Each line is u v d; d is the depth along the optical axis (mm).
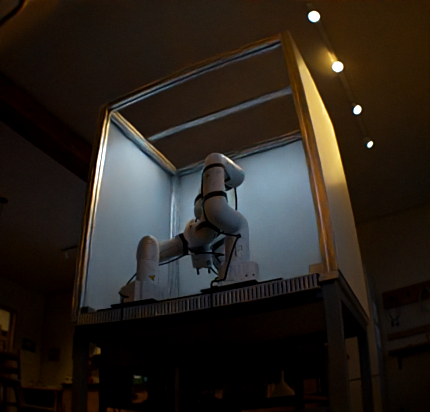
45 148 3347
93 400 5002
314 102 1654
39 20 2460
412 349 3874
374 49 2712
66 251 5529
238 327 1525
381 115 3325
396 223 4719
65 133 3378
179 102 3232
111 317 1372
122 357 2317
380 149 3731
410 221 4631
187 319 1277
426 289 4159
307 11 2472
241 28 2617
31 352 6502
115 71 2925
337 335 1037
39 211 4643
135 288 1411
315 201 1241
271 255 2010
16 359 3512
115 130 2098
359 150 3752
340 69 2751
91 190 1763
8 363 6081
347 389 965
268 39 1681
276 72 2960
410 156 3813
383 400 3553
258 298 1155
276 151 2274
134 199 2102
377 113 3306
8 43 2595
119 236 1910
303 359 2189
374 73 2917
